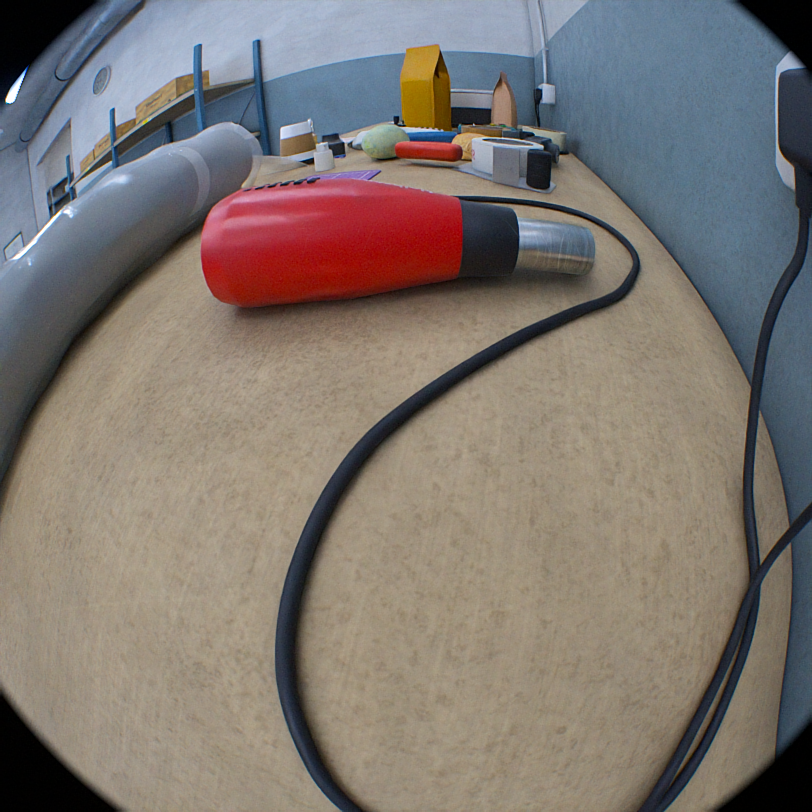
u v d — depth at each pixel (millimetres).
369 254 189
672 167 243
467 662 91
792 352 113
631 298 221
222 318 227
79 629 73
